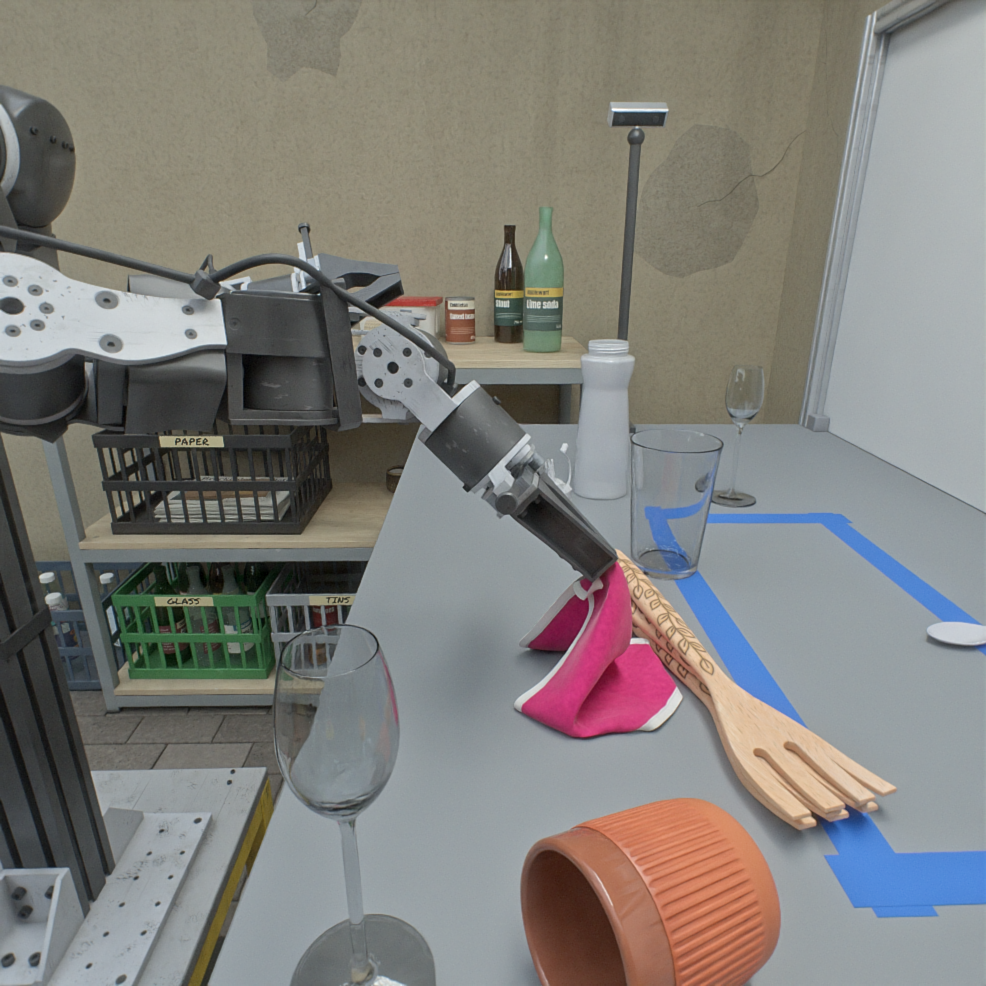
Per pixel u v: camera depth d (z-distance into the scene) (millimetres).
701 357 1813
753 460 1047
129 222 1668
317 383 399
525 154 1631
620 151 1633
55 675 601
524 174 1647
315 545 1519
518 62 1563
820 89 1553
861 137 1082
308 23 1527
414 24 1533
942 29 911
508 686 499
